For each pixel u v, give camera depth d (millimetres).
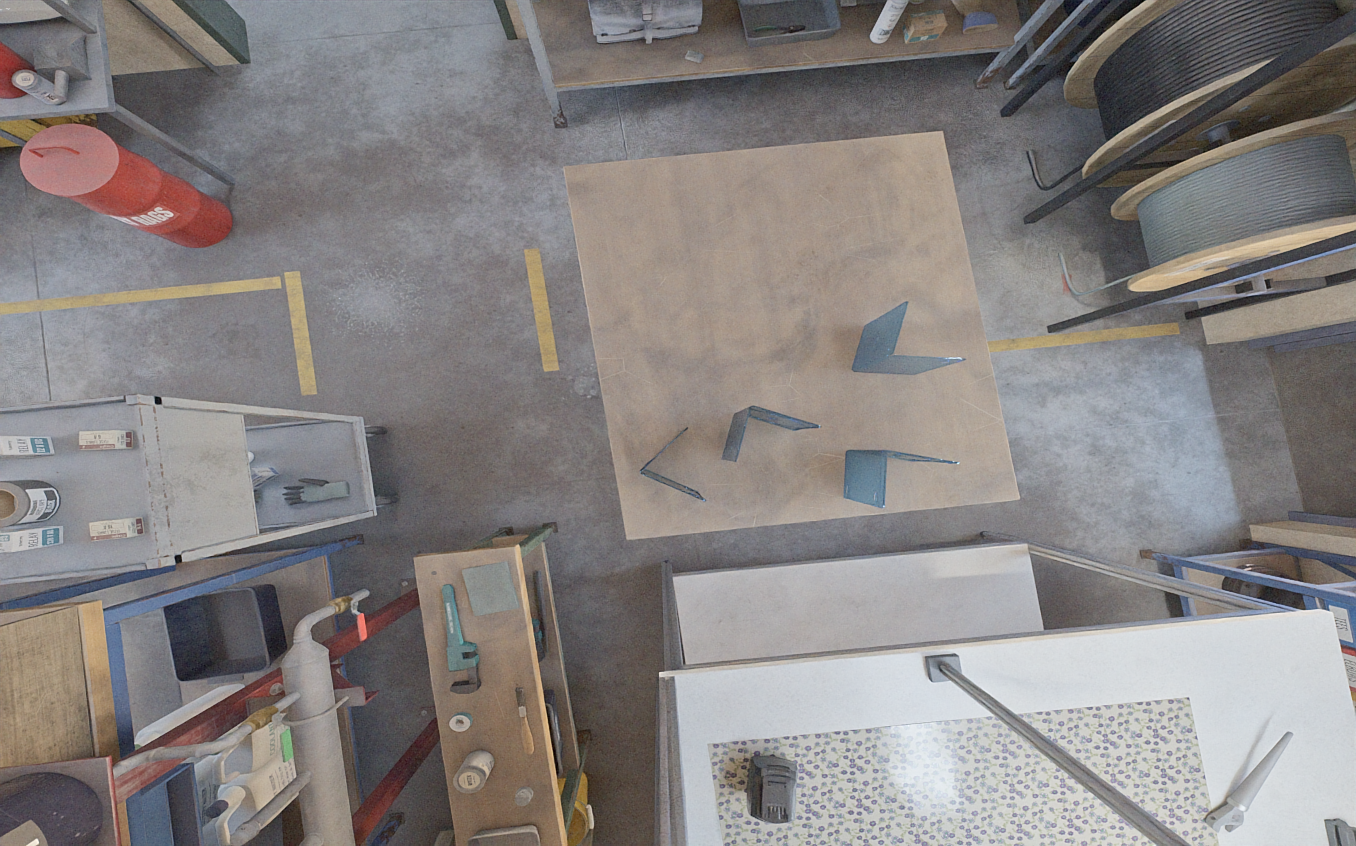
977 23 1589
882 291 986
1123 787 838
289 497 1517
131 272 1762
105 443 884
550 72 1546
